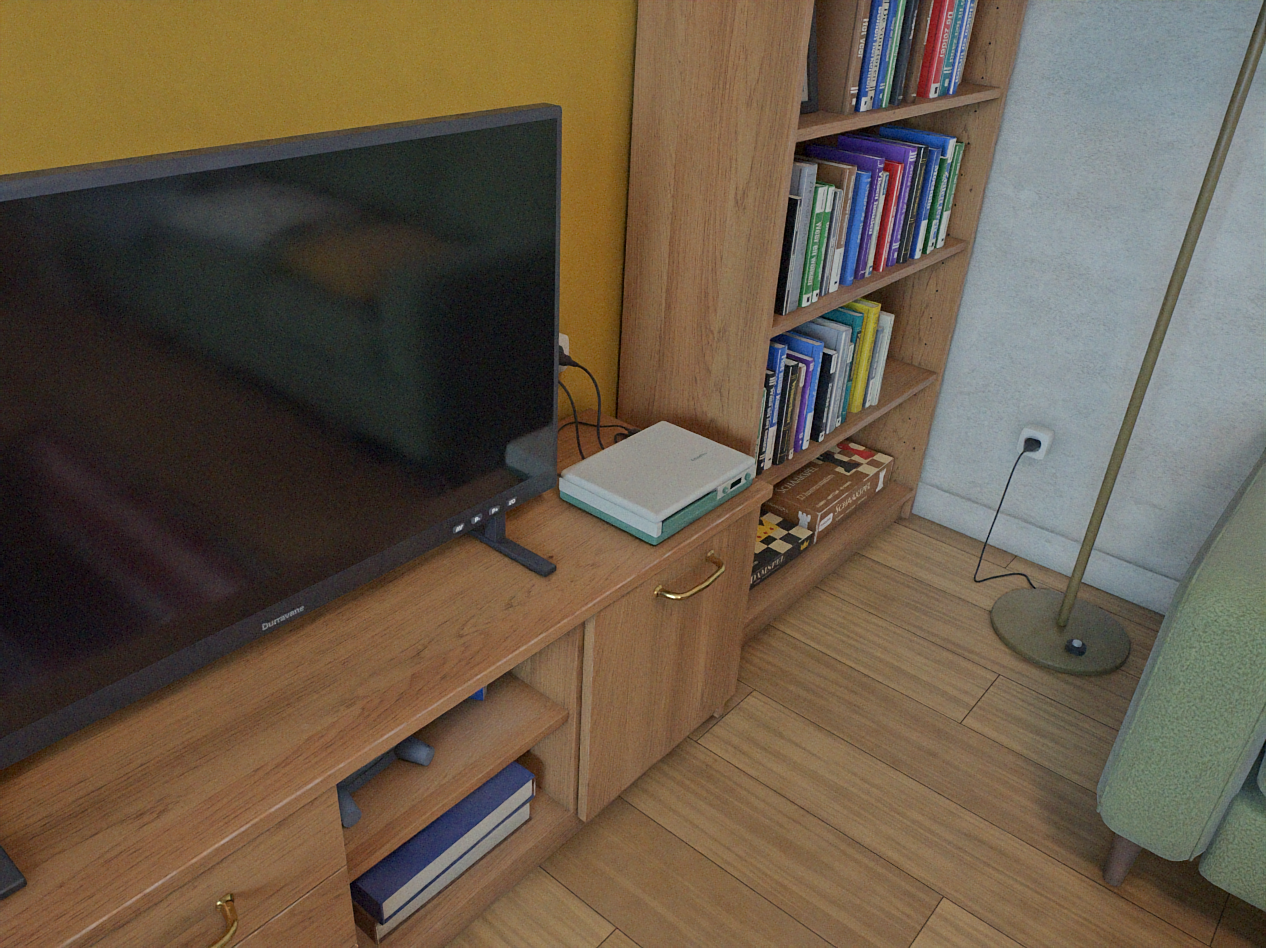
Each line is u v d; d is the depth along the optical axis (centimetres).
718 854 156.7
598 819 161.5
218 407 96.6
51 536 88.4
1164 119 186.5
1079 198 201.0
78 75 98.2
